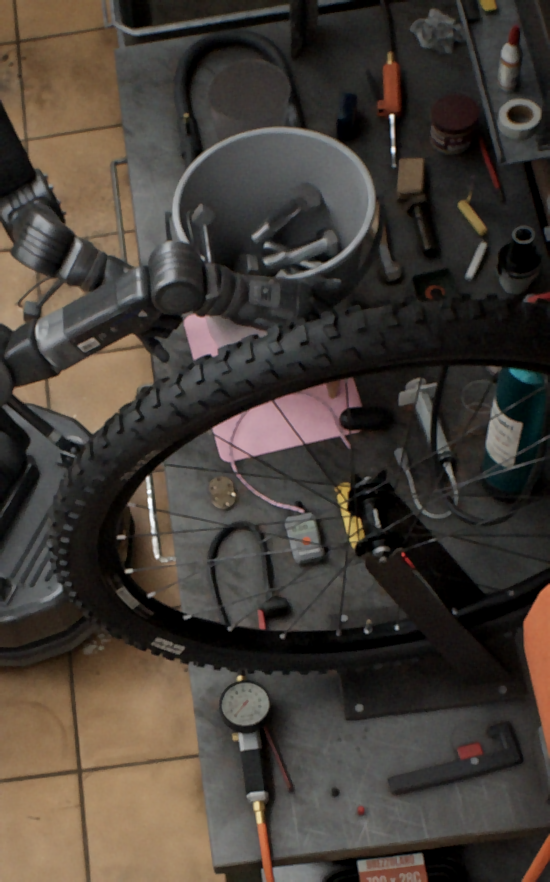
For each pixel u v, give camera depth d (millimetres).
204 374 1370
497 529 2067
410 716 1968
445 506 2091
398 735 1959
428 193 2322
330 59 2461
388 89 2383
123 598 1737
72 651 3073
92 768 2962
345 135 2370
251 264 2164
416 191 2299
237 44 2499
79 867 2878
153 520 2248
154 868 2860
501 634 1902
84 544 1591
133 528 3052
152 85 2483
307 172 2137
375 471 2128
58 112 3692
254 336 1367
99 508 1526
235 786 1956
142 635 1807
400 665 1991
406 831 1904
